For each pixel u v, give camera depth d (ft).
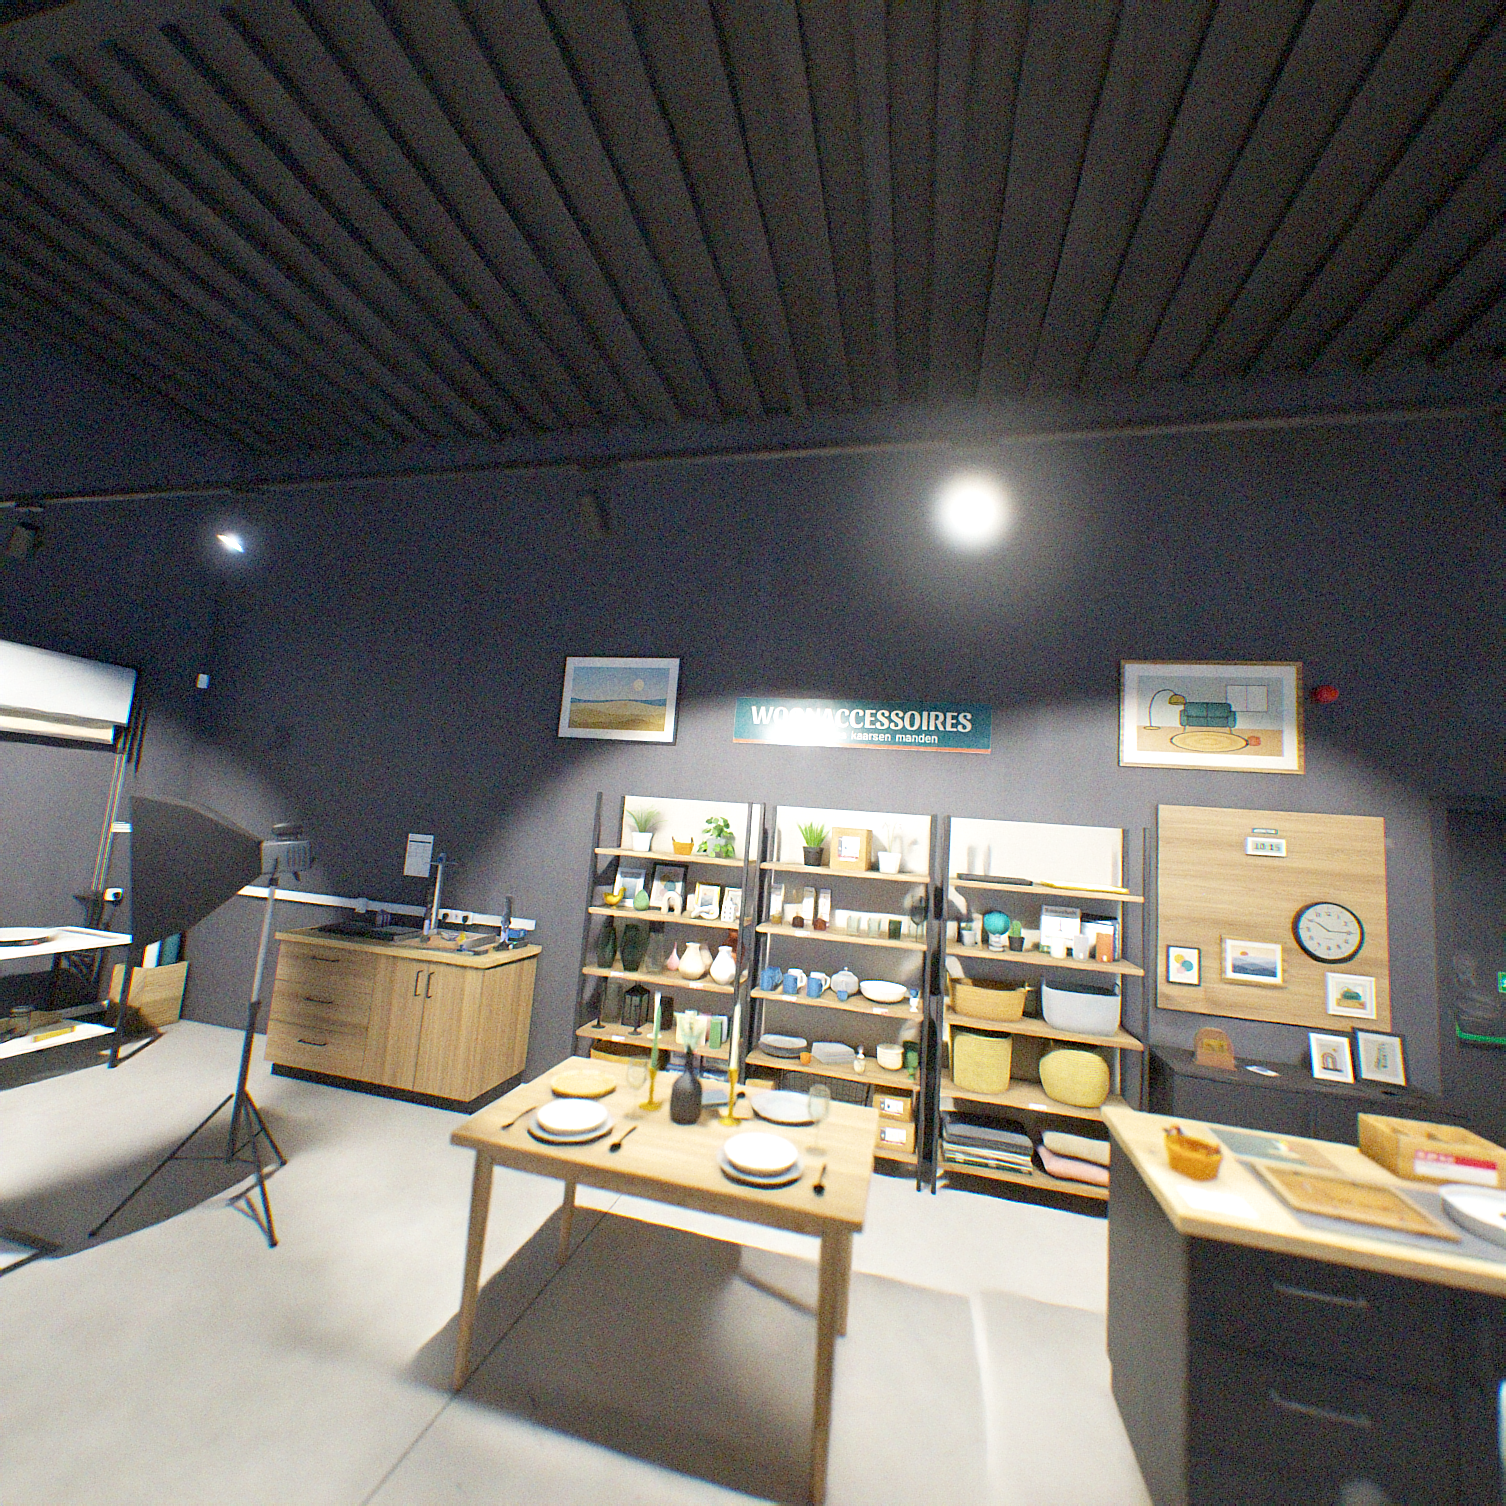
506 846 15.463
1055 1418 6.992
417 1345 7.300
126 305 13.253
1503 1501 4.932
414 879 15.928
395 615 17.076
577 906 14.851
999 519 13.761
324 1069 13.545
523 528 16.499
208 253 11.854
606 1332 7.693
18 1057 13.942
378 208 10.655
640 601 15.471
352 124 9.593
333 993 13.728
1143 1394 6.369
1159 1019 11.928
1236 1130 7.431
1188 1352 5.494
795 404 14.713
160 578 17.126
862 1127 7.843
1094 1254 9.936
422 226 11.192
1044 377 13.286
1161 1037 11.885
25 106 9.464
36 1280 7.816
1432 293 10.861
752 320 12.693
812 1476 5.924
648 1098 7.961
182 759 17.839
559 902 14.966
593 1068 9.046
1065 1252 9.930
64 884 15.480
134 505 16.492
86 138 10.098
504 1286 8.312
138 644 16.715
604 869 14.814
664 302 12.123
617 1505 5.758
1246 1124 10.246
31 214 11.277
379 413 16.665
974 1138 11.317
